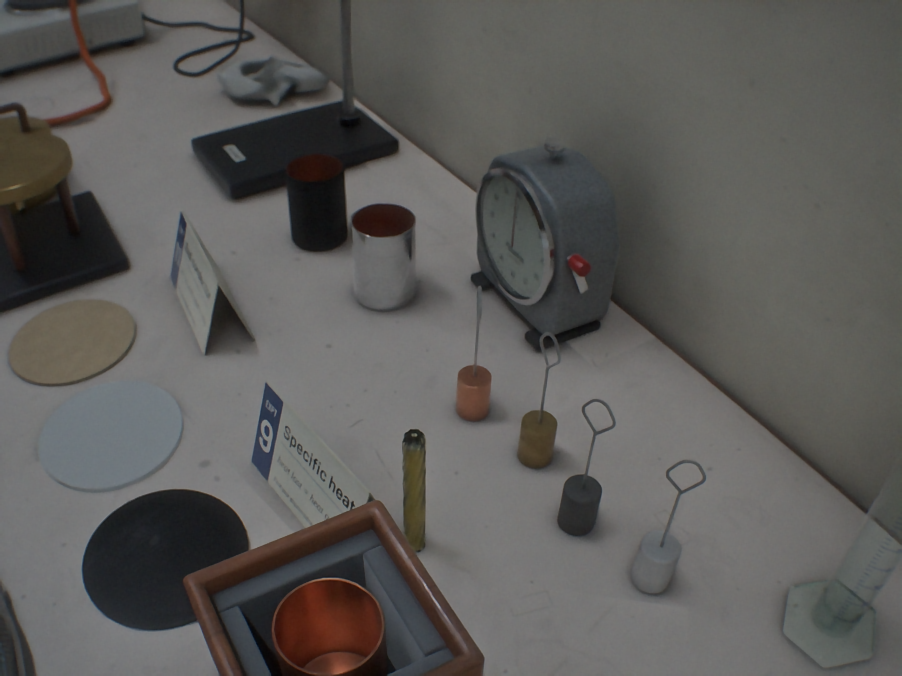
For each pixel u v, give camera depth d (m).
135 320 0.696
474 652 0.373
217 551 0.522
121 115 0.997
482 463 0.592
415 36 0.879
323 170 0.780
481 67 0.796
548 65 0.710
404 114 0.961
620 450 0.606
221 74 1.013
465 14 0.786
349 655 0.454
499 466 0.591
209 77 1.087
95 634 0.474
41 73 1.106
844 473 0.582
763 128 0.541
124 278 0.741
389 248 0.674
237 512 0.550
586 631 0.493
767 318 0.599
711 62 0.557
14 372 0.642
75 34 1.050
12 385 0.631
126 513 0.540
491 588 0.514
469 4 0.774
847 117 0.481
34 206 0.829
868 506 0.571
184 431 0.603
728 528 0.554
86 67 1.119
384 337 0.691
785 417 0.617
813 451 0.603
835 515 0.564
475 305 0.727
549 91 0.722
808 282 0.555
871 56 0.451
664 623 0.498
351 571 0.432
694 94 0.582
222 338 0.683
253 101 1.029
